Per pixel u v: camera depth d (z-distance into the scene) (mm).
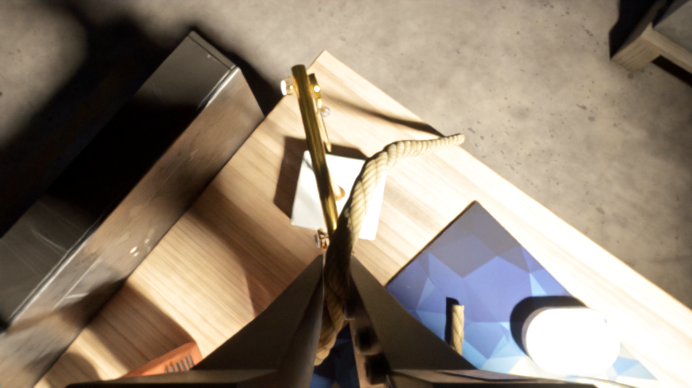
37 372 260
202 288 276
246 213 284
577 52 1187
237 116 248
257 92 1214
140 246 261
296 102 297
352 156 288
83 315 259
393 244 275
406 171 284
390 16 1237
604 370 252
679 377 252
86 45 1270
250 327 81
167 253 282
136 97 200
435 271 268
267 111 1202
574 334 245
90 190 195
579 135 1143
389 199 281
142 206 220
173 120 201
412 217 278
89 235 193
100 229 196
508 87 1178
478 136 1157
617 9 1204
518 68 1187
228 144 270
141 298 277
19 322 192
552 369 243
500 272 266
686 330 257
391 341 77
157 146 199
